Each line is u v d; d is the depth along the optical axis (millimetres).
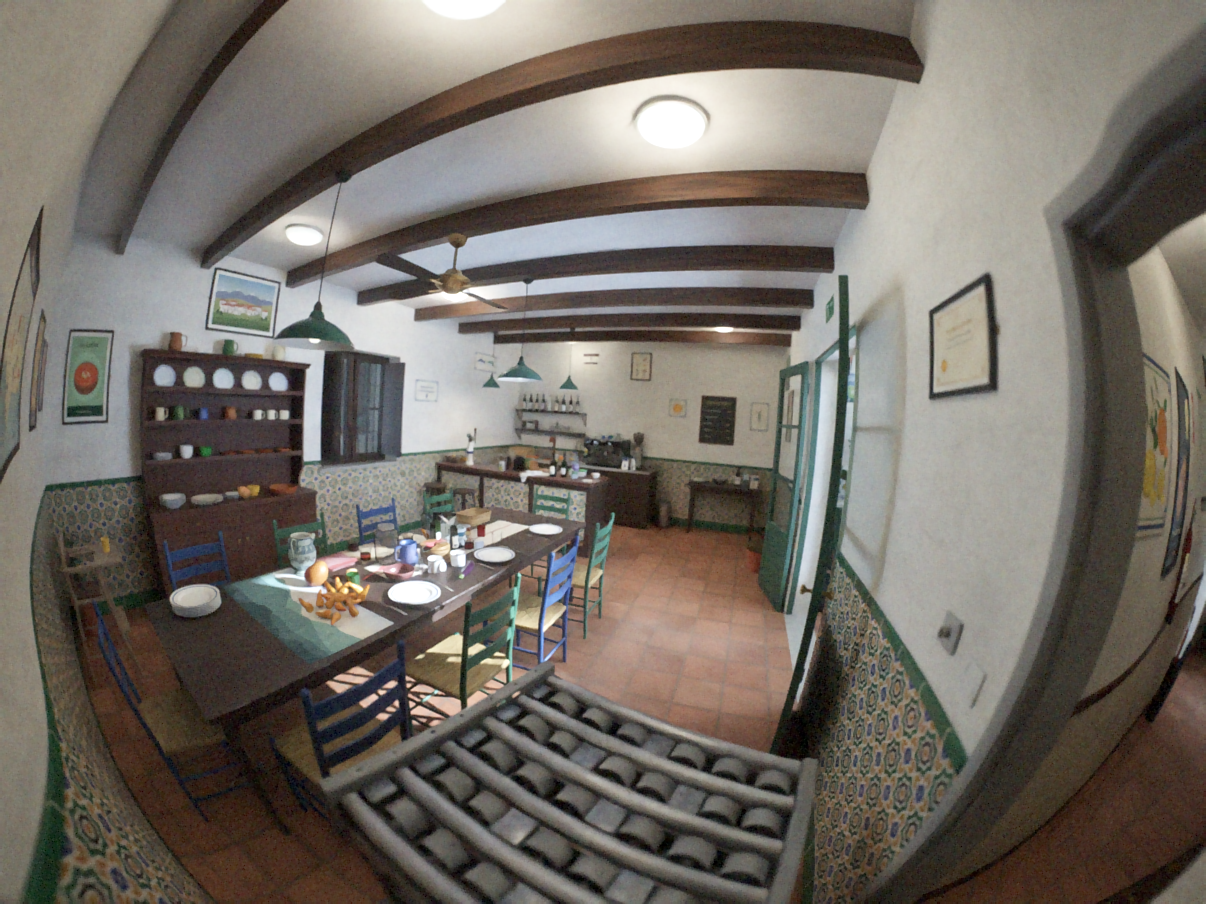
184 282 2088
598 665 2504
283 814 903
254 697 855
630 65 921
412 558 2126
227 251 2031
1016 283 511
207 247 2144
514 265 3120
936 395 908
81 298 1108
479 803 702
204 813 612
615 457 6317
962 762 430
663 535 5764
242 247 2322
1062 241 318
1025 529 488
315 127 1225
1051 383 430
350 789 634
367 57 896
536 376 3101
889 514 1244
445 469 5346
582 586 2822
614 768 876
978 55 298
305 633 1287
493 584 2262
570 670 2425
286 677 1005
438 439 5414
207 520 2220
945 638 690
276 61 737
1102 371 298
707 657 2627
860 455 1684
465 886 496
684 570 4384
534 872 525
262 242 2315
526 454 6940
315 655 1170
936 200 810
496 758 873
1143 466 238
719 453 6105
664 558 4769
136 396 1837
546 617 2300
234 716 761
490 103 1107
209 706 721
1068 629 317
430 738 866
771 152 1451
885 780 716
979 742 411
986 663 509
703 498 6212
